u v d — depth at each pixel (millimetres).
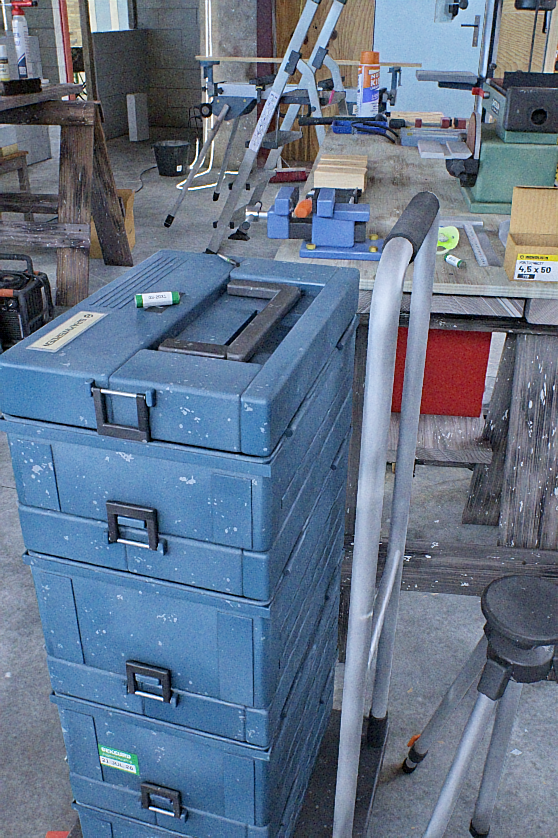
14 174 6298
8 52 6130
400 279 649
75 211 3512
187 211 5196
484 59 2392
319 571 1038
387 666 1231
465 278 1288
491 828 1327
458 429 1913
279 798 1005
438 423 1940
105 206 3857
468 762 953
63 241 3517
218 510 742
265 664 826
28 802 1364
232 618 803
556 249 1245
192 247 4441
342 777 927
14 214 5116
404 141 2459
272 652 830
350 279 967
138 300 859
